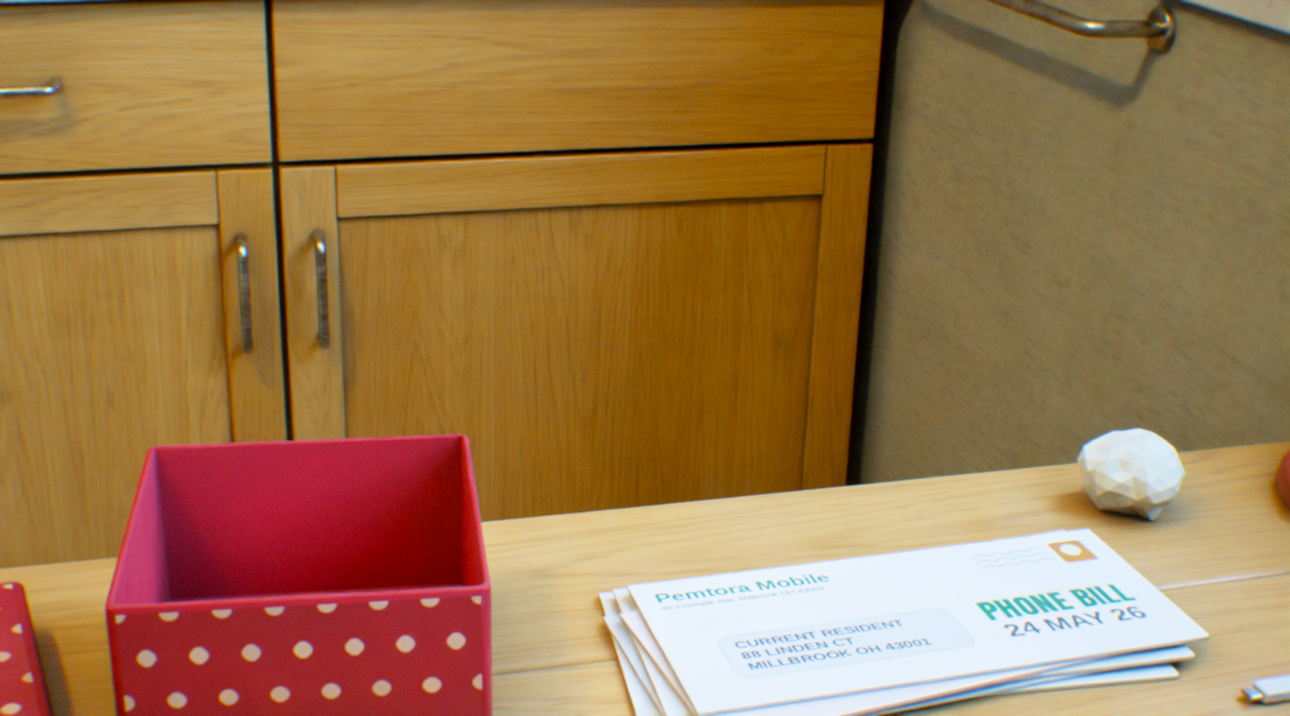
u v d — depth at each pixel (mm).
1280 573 801
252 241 1618
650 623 715
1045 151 1469
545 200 1688
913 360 1780
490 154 2249
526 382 1763
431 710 618
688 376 1815
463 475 722
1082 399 1437
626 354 1784
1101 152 1377
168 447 707
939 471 1735
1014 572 769
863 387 1922
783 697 664
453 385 1741
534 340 1748
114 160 1553
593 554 797
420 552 746
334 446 720
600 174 1694
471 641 610
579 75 1649
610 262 1740
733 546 809
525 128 1654
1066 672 699
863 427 1931
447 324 1714
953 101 1641
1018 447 1559
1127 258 1350
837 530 829
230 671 597
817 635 710
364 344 1697
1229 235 1212
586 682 691
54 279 1584
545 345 1754
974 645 707
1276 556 816
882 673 684
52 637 709
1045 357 1496
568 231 1714
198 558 728
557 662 705
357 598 595
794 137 1739
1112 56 1350
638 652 705
